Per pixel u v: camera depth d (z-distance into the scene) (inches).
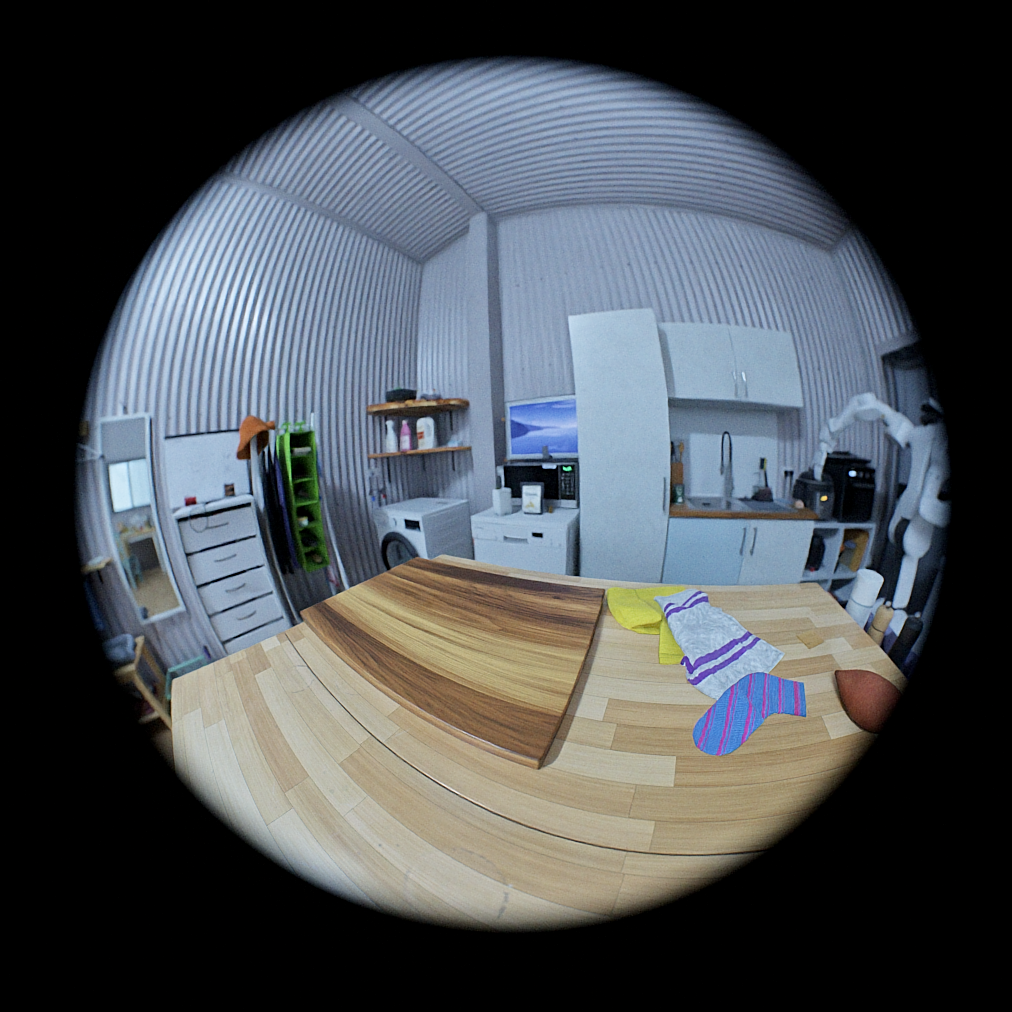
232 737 3.61
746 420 50.07
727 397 43.40
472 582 22.30
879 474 23.23
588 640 13.71
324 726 7.06
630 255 53.90
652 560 51.61
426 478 103.82
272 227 26.07
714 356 42.68
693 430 58.33
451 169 38.54
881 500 22.45
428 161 32.83
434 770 6.27
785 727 3.97
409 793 4.90
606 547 56.11
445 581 22.50
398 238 66.42
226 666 7.60
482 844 3.08
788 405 35.40
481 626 15.89
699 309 49.69
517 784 5.81
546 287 68.91
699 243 41.27
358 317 67.63
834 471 31.94
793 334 35.75
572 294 65.73
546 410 69.52
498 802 4.96
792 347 30.86
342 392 68.65
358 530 78.33
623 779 5.31
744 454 52.05
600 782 5.43
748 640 10.54
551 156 31.83
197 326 21.29
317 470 49.59
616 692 10.36
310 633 14.22
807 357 35.04
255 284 31.43
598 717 8.97
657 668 11.35
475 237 66.63
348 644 12.70
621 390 48.95
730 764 3.98
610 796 4.68
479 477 82.33
